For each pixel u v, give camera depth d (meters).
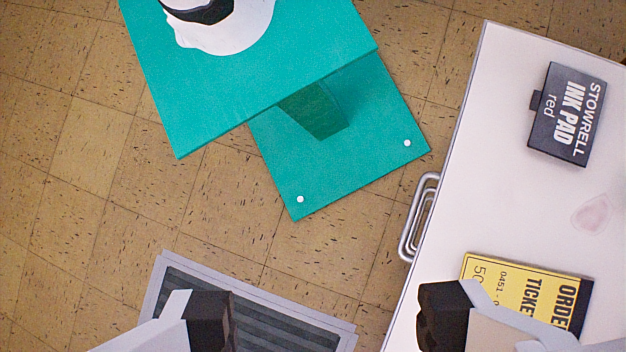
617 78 0.519
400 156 1.472
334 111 1.318
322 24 0.735
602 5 1.387
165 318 0.107
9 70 1.877
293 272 1.517
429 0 1.515
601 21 1.384
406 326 0.545
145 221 1.645
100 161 1.712
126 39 1.746
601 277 0.501
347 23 0.727
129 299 1.629
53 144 1.772
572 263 0.511
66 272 1.700
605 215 0.508
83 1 1.820
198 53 0.775
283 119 1.562
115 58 1.747
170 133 0.770
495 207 0.538
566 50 0.536
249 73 0.752
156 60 0.791
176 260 1.604
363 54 0.717
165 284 1.602
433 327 0.109
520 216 0.530
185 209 1.616
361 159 1.496
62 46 1.817
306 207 1.517
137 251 1.640
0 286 1.772
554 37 1.415
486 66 0.556
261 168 1.574
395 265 1.453
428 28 1.506
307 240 1.518
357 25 0.723
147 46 0.799
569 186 0.521
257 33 0.745
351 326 1.460
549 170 0.528
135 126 1.693
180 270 1.595
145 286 1.621
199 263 1.586
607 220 0.507
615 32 1.371
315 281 1.499
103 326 1.643
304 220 1.527
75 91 1.774
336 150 1.515
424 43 1.504
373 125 1.499
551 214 0.523
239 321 1.534
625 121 0.512
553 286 0.502
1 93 1.873
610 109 0.518
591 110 0.510
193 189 1.618
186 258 1.597
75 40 1.804
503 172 0.540
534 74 0.543
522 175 0.535
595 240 0.508
